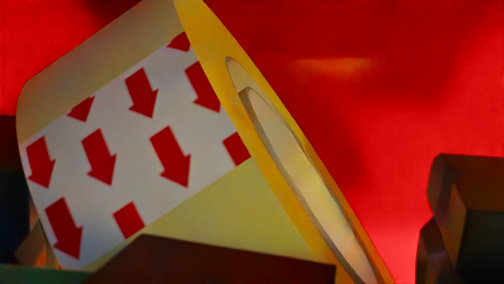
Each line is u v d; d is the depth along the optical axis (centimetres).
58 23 11.3
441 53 12.6
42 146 8.1
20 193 8.3
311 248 7.2
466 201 8.4
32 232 9.1
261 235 7.2
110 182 7.6
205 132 7.4
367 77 12.5
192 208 7.3
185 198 7.4
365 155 13.2
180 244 5.2
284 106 12.4
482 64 12.8
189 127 7.5
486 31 12.5
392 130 13.0
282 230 7.2
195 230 7.3
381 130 13.0
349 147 13.0
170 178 7.4
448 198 9.3
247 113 8.5
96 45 8.8
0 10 11.1
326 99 12.6
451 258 8.7
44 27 11.3
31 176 8.0
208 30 9.6
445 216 9.4
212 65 8.3
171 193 7.4
